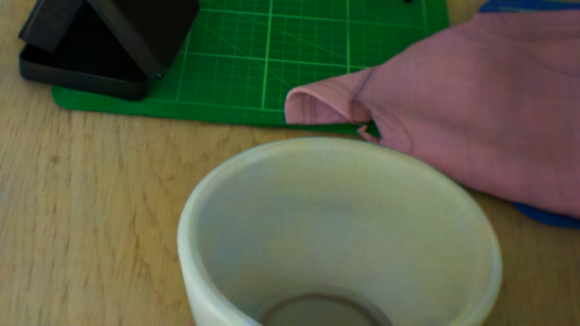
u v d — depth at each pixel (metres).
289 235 0.552
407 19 0.755
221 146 0.659
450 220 0.512
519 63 0.688
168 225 0.609
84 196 0.626
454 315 0.497
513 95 0.672
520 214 0.616
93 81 0.681
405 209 0.533
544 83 0.684
